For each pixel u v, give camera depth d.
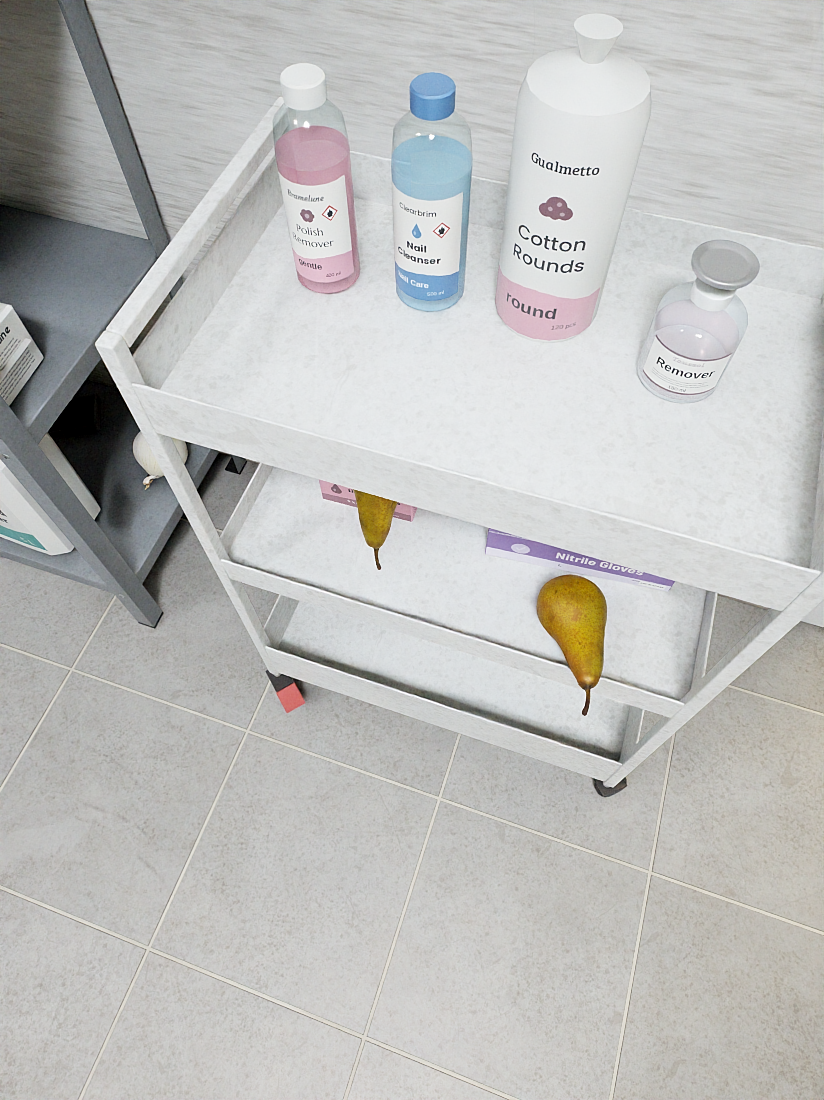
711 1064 0.990
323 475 0.603
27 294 0.973
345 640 1.183
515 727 1.113
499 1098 0.973
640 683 0.803
